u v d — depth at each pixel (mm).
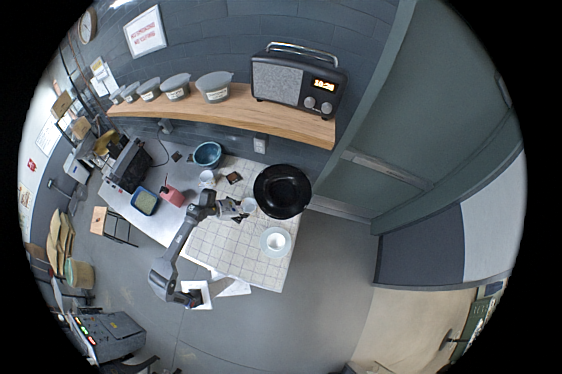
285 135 400
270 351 999
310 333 1112
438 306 948
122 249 1345
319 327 1144
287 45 272
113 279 1106
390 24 162
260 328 1142
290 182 825
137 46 315
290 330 1136
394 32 176
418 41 212
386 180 1005
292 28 283
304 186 786
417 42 219
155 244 1460
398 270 1051
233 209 666
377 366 686
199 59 419
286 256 712
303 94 349
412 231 1062
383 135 699
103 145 552
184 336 981
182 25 280
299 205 737
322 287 1367
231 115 401
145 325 922
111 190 805
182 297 442
